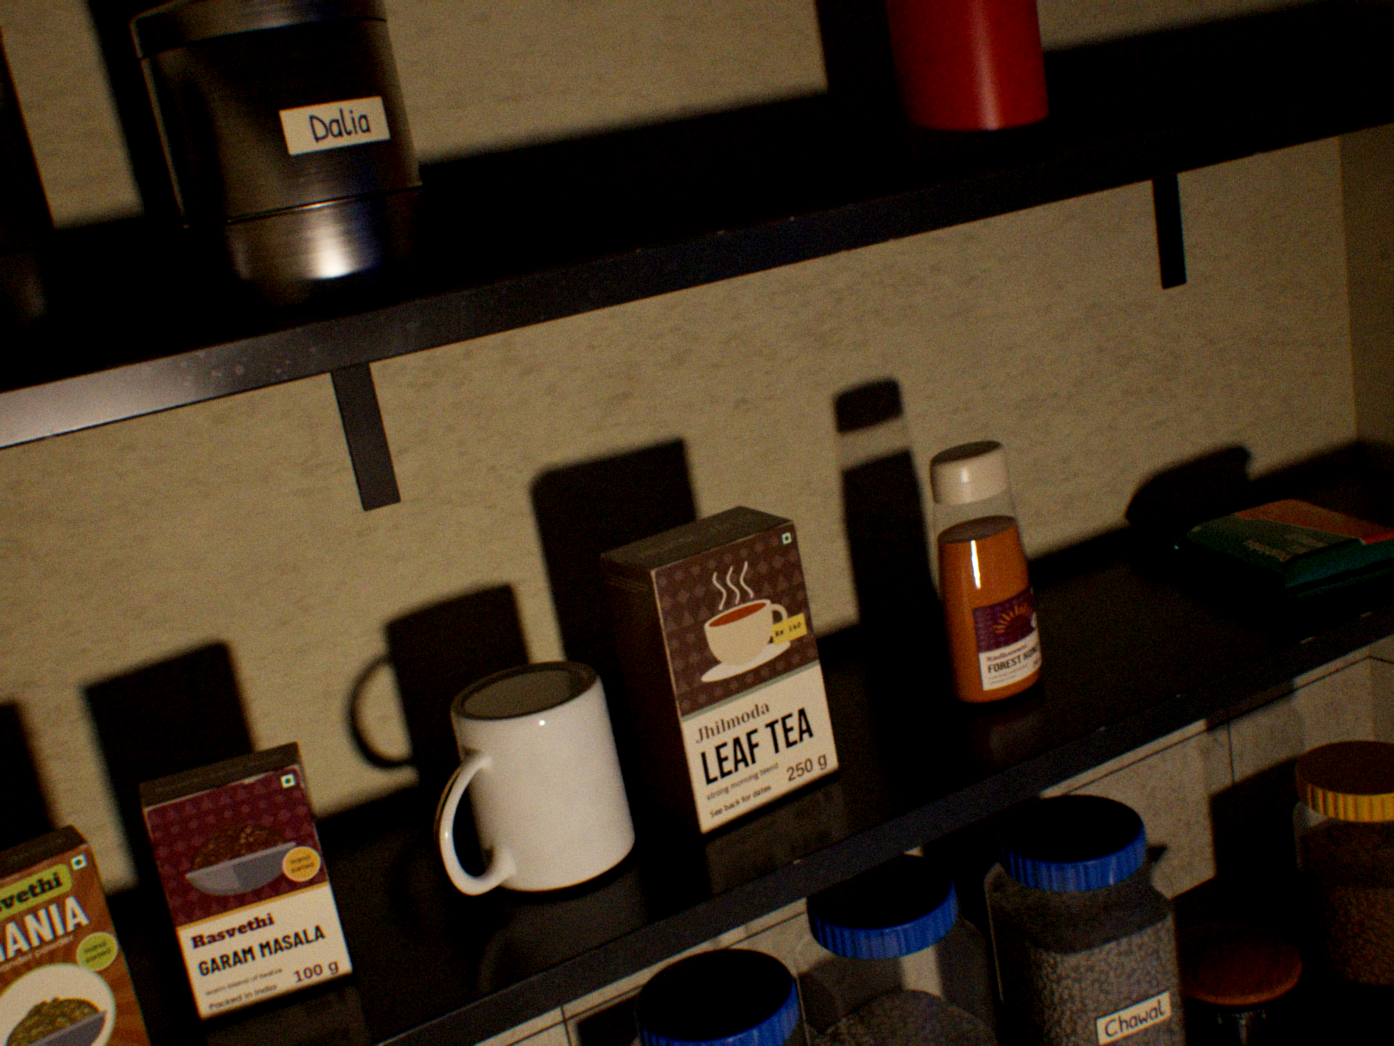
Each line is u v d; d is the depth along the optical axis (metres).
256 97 0.623
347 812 0.874
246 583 0.826
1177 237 1.102
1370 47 1.125
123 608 0.798
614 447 0.919
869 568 1.023
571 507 0.911
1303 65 1.141
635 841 0.786
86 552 0.785
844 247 0.700
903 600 1.041
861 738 0.869
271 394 0.817
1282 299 1.170
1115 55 1.055
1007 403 1.057
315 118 0.632
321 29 0.629
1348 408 1.225
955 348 1.029
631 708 0.810
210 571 0.816
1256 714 1.230
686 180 0.914
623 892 0.742
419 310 0.610
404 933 0.741
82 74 0.749
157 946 0.773
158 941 0.778
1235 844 1.242
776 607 0.793
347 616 0.856
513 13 0.847
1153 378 1.119
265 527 0.826
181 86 0.629
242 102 0.624
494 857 0.752
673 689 0.761
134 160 0.766
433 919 0.750
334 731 0.863
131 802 0.815
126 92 0.760
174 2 0.621
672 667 0.758
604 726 0.759
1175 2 1.073
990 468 0.852
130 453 0.787
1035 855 0.924
